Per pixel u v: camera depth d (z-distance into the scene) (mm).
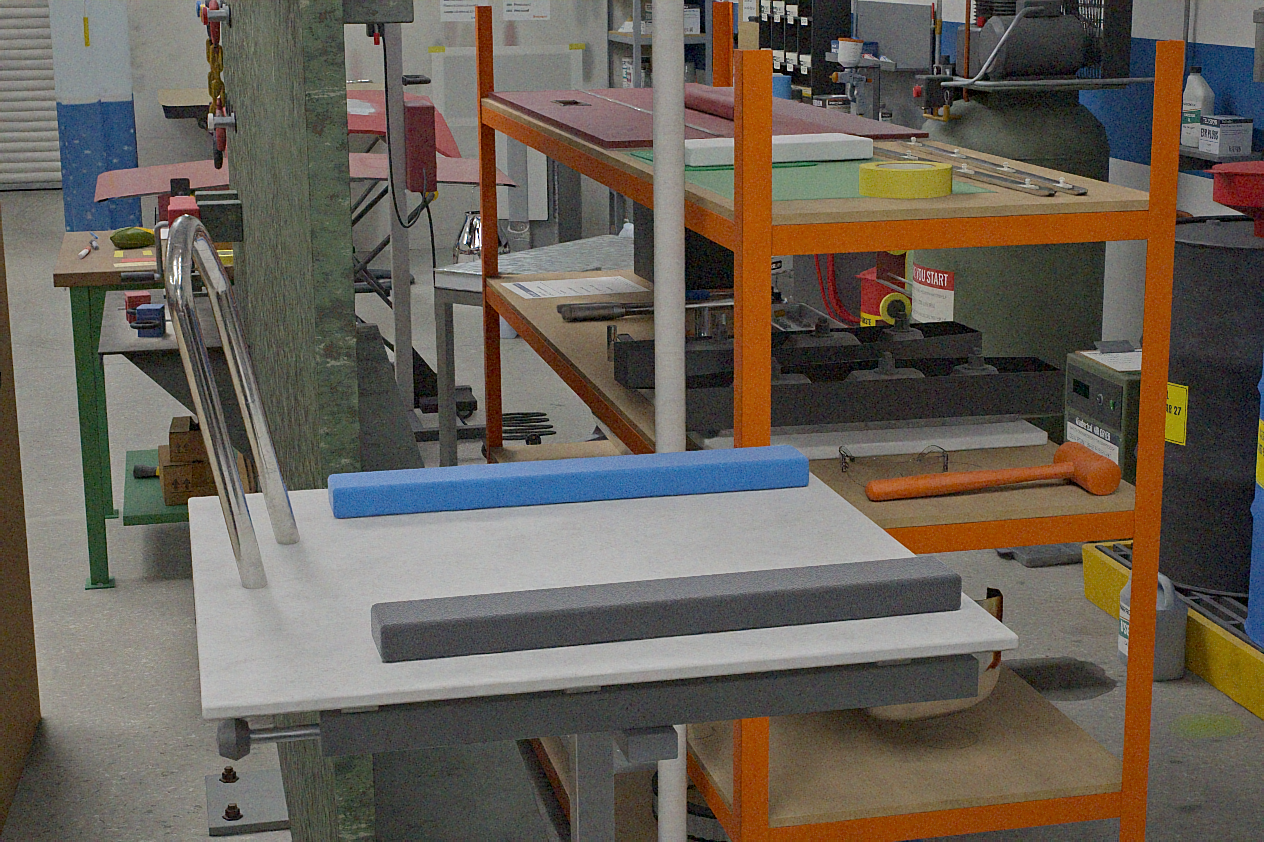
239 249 5056
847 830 2749
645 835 3816
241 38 4177
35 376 8719
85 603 5669
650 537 1836
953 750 2943
